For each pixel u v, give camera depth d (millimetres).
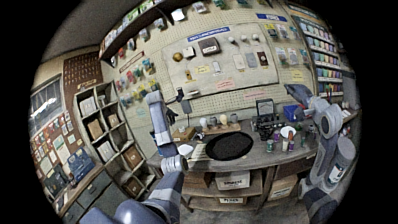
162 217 157
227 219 830
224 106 951
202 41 716
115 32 674
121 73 1156
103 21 565
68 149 661
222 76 836
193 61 853
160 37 838
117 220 92
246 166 486
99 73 1256
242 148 606
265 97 797
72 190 338
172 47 843
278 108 799
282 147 450
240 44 672
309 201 101
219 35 688
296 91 236
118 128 1602
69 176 525
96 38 844
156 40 862
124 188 1206
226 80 839
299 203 494
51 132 356
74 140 803
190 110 1052
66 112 678
